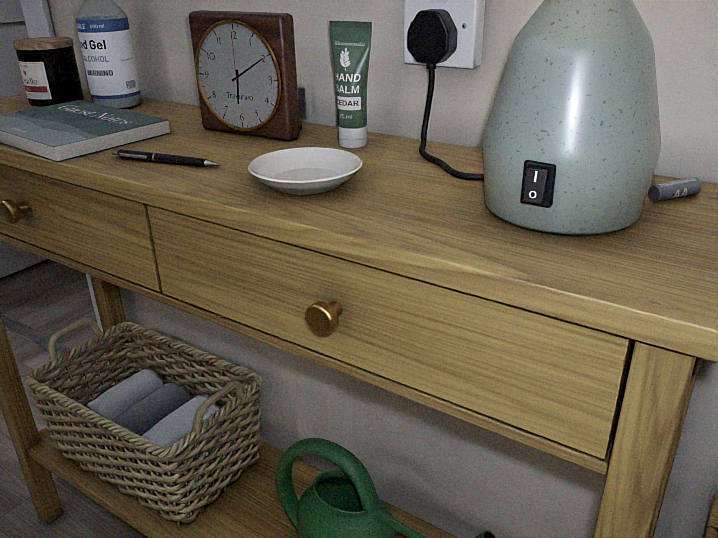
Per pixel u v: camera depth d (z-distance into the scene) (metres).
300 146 0.733
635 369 0.419
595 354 0.432
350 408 1.041
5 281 2.186
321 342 0.584
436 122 0.752
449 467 0.965
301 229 0.524
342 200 0.571
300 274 0.565
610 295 0.407
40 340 1.839
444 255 0.464
